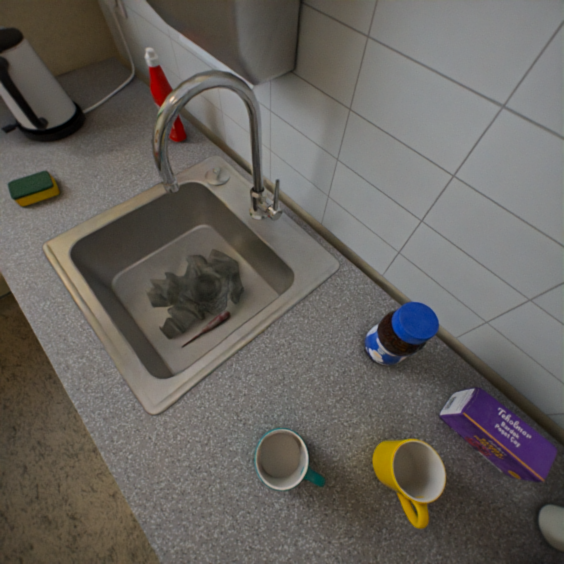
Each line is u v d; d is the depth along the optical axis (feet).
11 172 2.611
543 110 1.007
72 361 1.875
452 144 1.296
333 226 2.346
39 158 2.704
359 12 1.263
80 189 2.548
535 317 1.487
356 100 1.525
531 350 1.623
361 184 1.848
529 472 1.467
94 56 3.528
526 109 1.039
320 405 1.807
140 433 1.701
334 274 2.246
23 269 2.167
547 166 1.089
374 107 1.472
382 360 1.830
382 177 1.692
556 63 0.920
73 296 2.069
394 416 1.794
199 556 1.461
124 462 1.633
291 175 2.366
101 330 1.963
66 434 4.270
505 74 1.026
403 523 1.552
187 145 2.861
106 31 3.443
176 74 2.814
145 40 2.879
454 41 1.078
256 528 1.520
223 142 2.969
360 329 2.047
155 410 1.748
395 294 2.303
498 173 1.226
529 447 1.514
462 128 1.228
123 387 1.814
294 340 1.993
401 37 1.200
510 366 1.808
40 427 4.300
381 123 1.495
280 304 2.104
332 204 2.188
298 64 1.667
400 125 1.425
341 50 1.426
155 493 1.573
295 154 2.169
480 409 1.592
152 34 2.707
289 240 2.369
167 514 1.533
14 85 2.281
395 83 1.326
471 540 1.529
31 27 3.029
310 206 2.424
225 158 2.796
